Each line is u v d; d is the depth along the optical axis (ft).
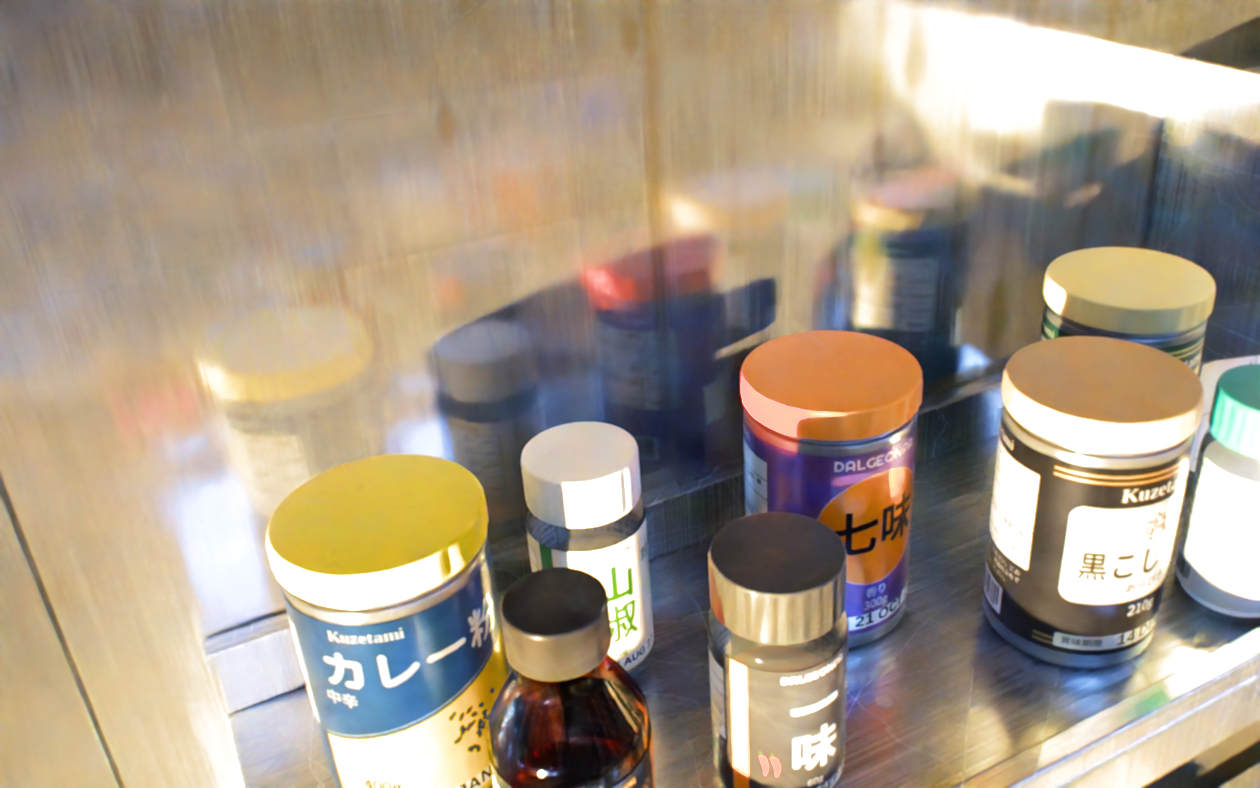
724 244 1.568
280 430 1.371
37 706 1.367
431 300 1.394
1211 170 1.827
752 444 1.422
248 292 1.285
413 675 1.163
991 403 1.912
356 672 1.153
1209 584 1.495
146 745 1.460
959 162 1.711
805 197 1.601
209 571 1.402
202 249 1.242
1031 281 1.894
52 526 1.287
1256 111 1.727
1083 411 1.292
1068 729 1.307
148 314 1.243
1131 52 1.787
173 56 1.152
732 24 1.436
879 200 1.667
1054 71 1.726
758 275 1.618
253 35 1.179
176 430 1.311
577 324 1.508
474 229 1.383
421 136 1.306
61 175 1.147
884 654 1.489
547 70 1.345
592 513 1.326
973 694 1.417
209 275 1.257
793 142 1.553
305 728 1.427
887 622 1.505
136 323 1.241
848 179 1.624
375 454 1.445
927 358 1.852
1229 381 1.432
